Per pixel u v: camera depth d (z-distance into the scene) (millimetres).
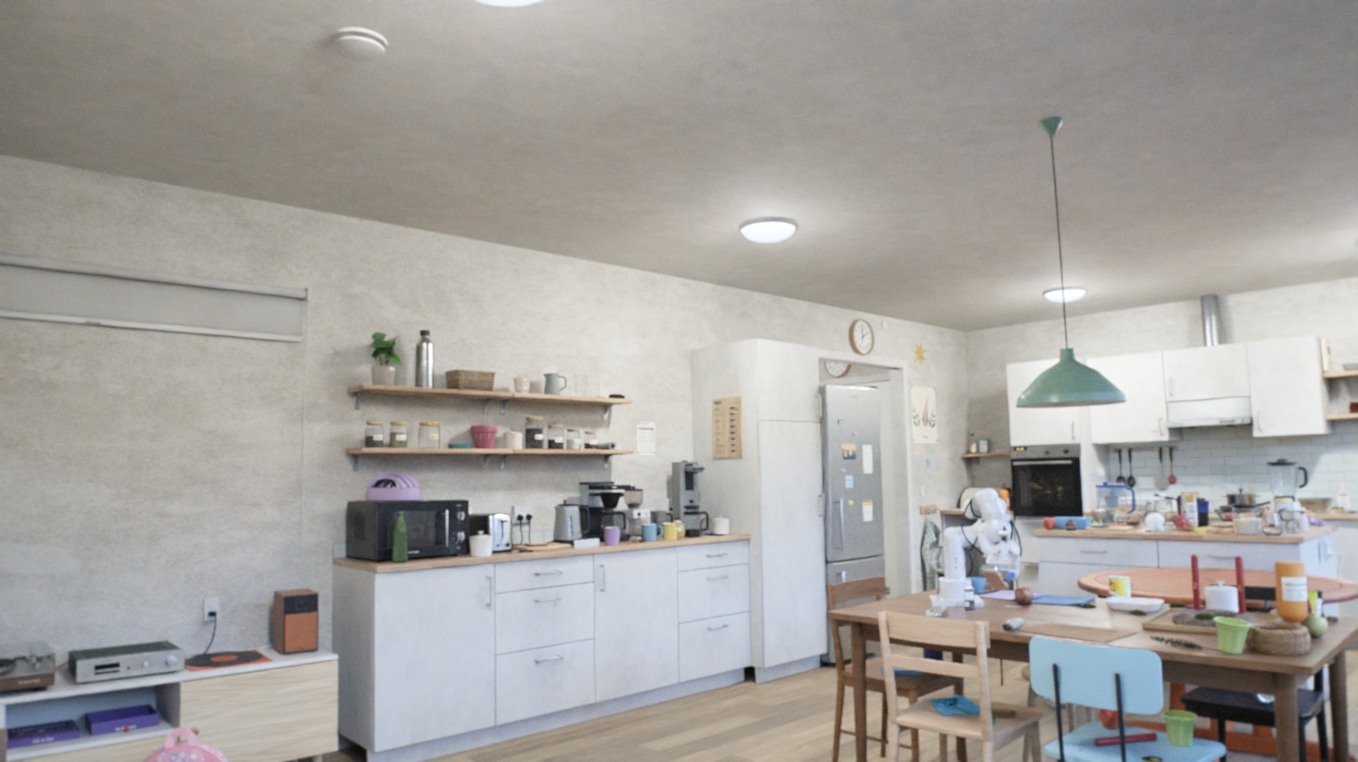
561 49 2649
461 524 4138
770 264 5501
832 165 3718
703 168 3733
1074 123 3272
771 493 5368
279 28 2464
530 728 4267
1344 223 4655
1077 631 2764
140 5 2303
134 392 3590
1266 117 3200
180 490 3678
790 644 5367
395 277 4450
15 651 3216
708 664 5032
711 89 2953
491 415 4764
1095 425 7062
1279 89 2952
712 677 5133
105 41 2486
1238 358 6306
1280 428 6076
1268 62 2748
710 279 5903
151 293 3651
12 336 3305
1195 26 2523
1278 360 6110
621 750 4000
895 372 7606
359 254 4328
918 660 2822
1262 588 3164
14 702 2865
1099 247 5168
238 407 3873
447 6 2381
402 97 2957
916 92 2994
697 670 4970
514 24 2491
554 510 4989
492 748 4046
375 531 3870
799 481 5560
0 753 1275
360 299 4312
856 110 3144
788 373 5580
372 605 3743
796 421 5642
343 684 3934
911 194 4127
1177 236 4926
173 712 3278
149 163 3488
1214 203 4292
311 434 4088
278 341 4020
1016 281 6106
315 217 4189
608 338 5371
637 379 5501
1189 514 4746
